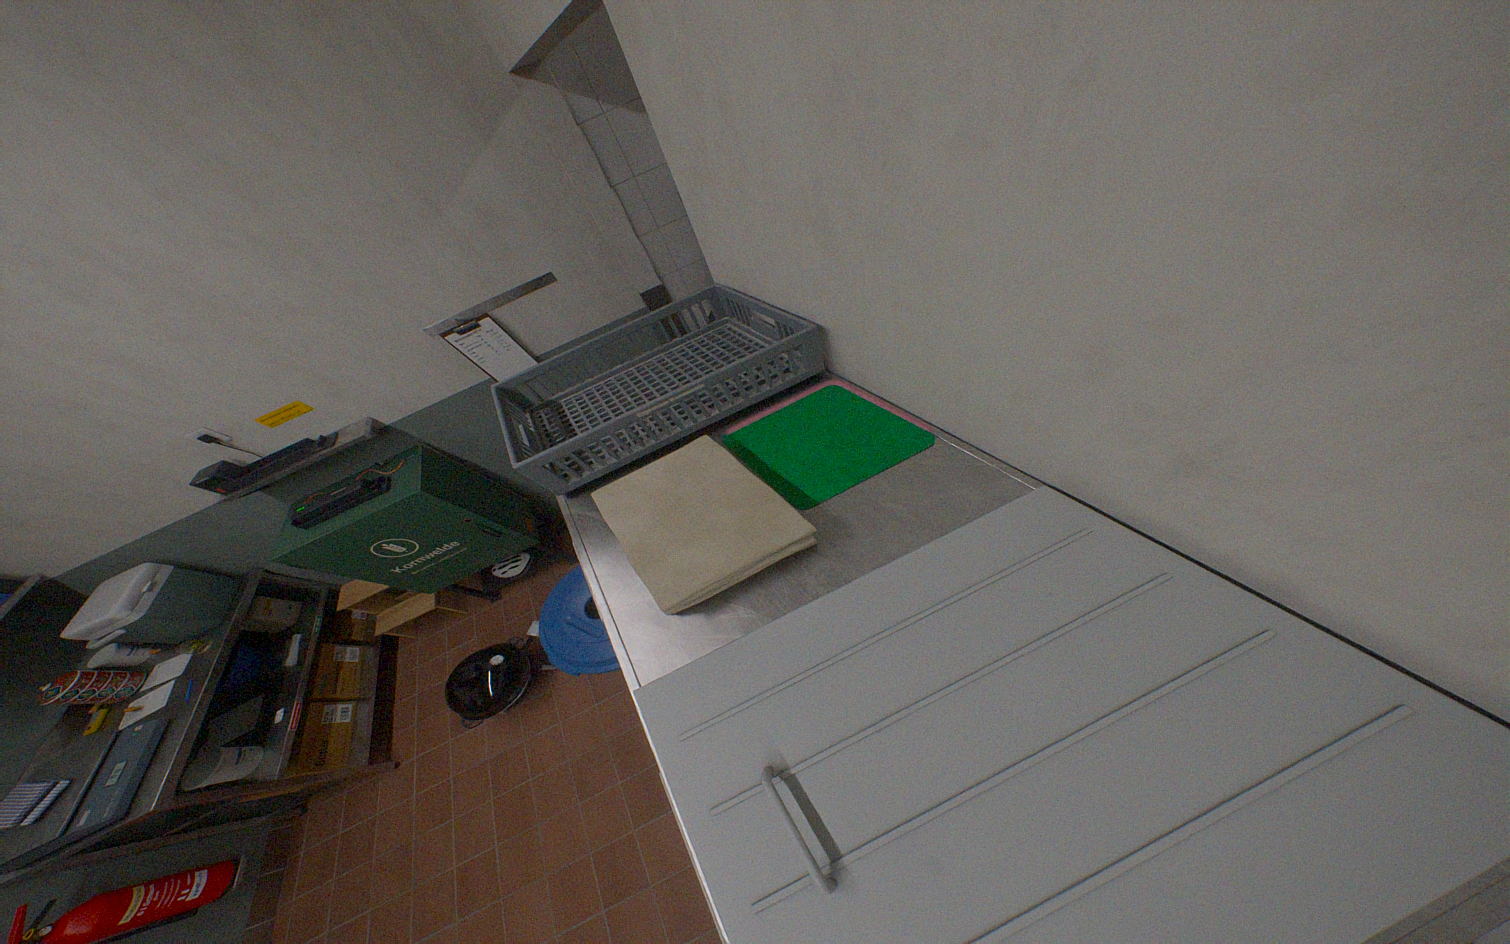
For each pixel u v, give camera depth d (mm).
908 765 353
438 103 1146
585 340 1871
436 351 1652
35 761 1521
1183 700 331
